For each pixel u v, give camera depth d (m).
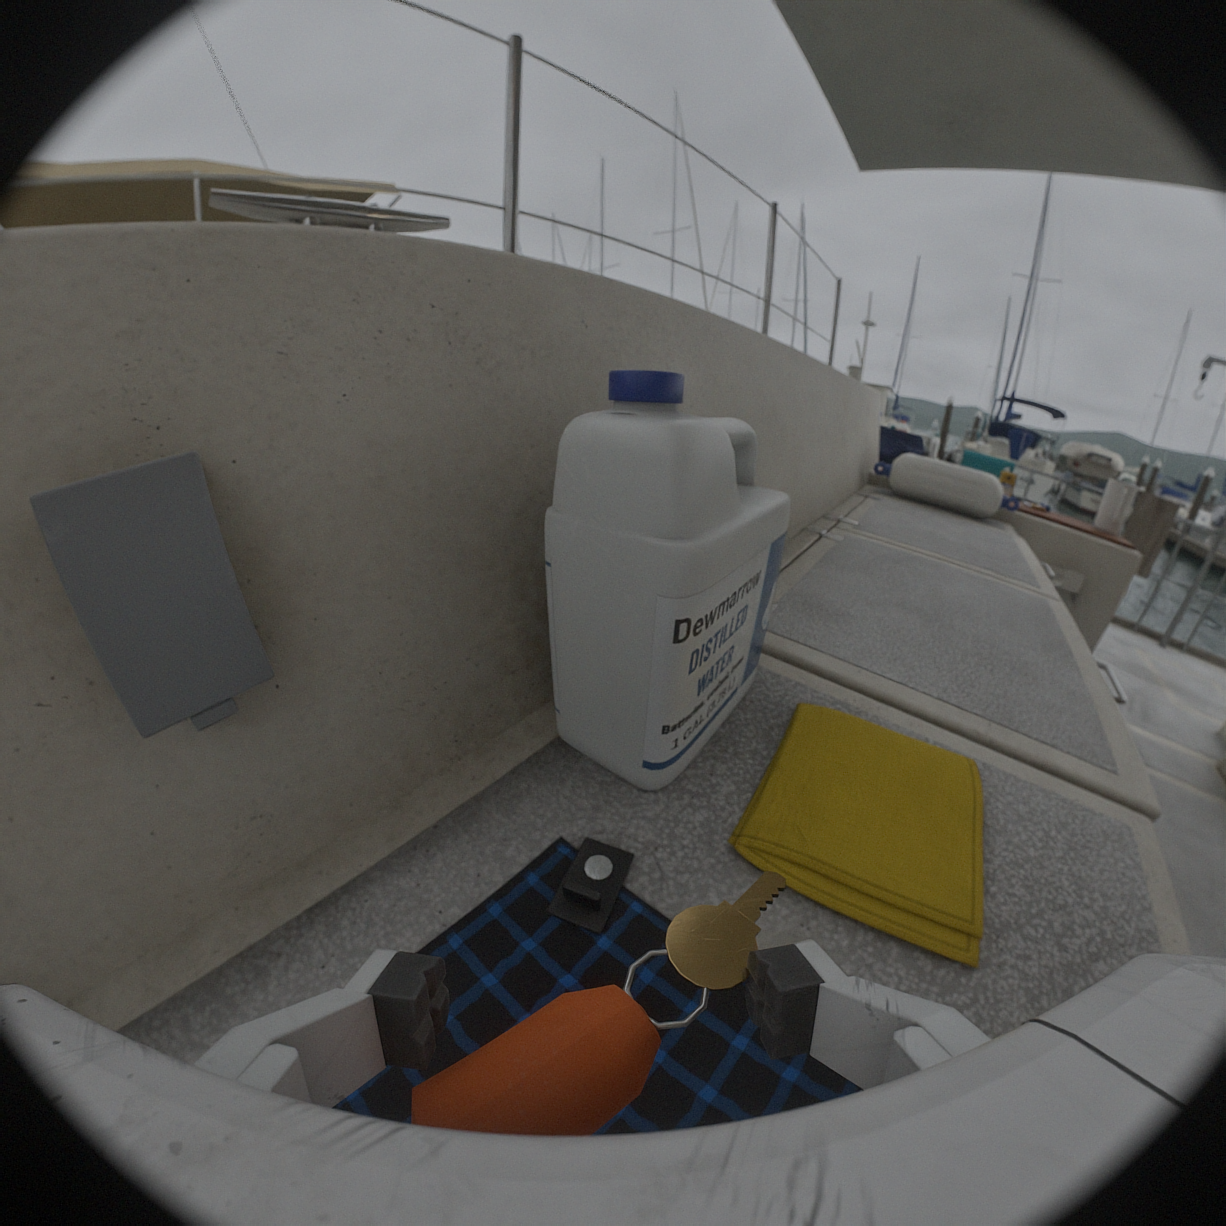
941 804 0.275
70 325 0.097
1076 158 0.671
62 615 0.120
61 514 0.097
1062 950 0.167
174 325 0.133
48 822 0.114
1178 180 0.522
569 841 0.273
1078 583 1.068
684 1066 0.151
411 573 0.274
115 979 0.129
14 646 0.103
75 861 0.123
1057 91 0.481
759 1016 0.067
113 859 0.140
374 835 0.262
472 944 0.203
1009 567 0.805
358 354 0.212
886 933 0.205
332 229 0.175
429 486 0.271
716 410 0.538
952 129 0.790
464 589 0.310
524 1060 0.054
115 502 0.114
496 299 0.271
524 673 0.372
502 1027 0.165
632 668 0.264
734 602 0.285
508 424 0.308
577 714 0.323
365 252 0.193
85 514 0.105
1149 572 1.868
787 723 0.380
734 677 0.352
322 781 0.243
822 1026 0.057
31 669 0.110
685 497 0.211
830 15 0.510
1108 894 0.189
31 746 0.110
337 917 0.204
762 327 1.068
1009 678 0.433
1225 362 1.140
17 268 0.071
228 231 0.135
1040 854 0.231
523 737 0.361
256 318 0.162
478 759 0.335
